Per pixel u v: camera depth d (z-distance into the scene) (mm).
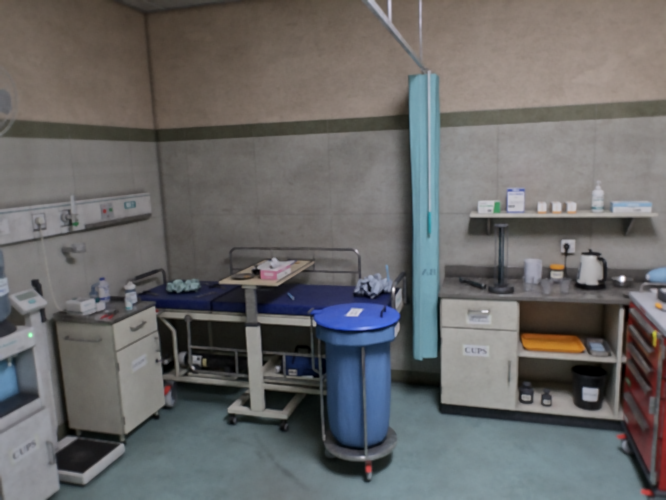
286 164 4039
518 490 2722
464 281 3608
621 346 3141
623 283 3326
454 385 3449
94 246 3660
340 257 4044
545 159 3520
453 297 3344
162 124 4287
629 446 2986
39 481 2702
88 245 3606
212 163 4214
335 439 2983
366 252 3978
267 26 3905
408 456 3067
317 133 3929
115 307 3414
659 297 2747
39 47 3204
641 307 2688
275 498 2729
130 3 3919
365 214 3931
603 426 3277
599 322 3578
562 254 3590
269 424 3499
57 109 3342
